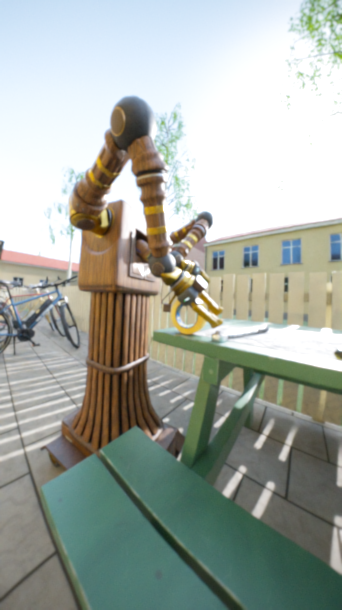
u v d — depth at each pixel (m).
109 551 0.200
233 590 0.161
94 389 0.648
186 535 0.225
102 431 0.600
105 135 0.310
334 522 0.469
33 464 0.684
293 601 0.148
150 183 0.313
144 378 0.750
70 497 0.270
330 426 0.971
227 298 1.453
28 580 0.334
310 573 0.169
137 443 0.409
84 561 0.186
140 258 0.675
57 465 0.670
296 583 0.161
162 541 0.216
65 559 0.191
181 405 1.224
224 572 0.179
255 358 0.321
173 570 0.183
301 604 0.146
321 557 0.385
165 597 0.156
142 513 0.272
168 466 0.349
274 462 0.748
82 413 0.673
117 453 0.375
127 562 0.189
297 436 0.908
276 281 1.202
